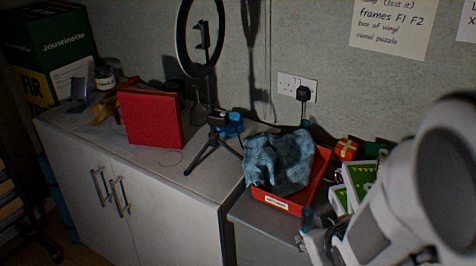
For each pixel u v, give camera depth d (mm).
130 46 1406
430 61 840
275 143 982
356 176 748
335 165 998
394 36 857
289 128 1161
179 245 1027
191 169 956
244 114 1241
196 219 911
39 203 1676
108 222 1235
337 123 1055
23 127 1543
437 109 174
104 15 1405
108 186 1103
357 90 973
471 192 138
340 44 940
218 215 855
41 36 1265
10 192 1254
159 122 1008
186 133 1126
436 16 792
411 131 943
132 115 1009
